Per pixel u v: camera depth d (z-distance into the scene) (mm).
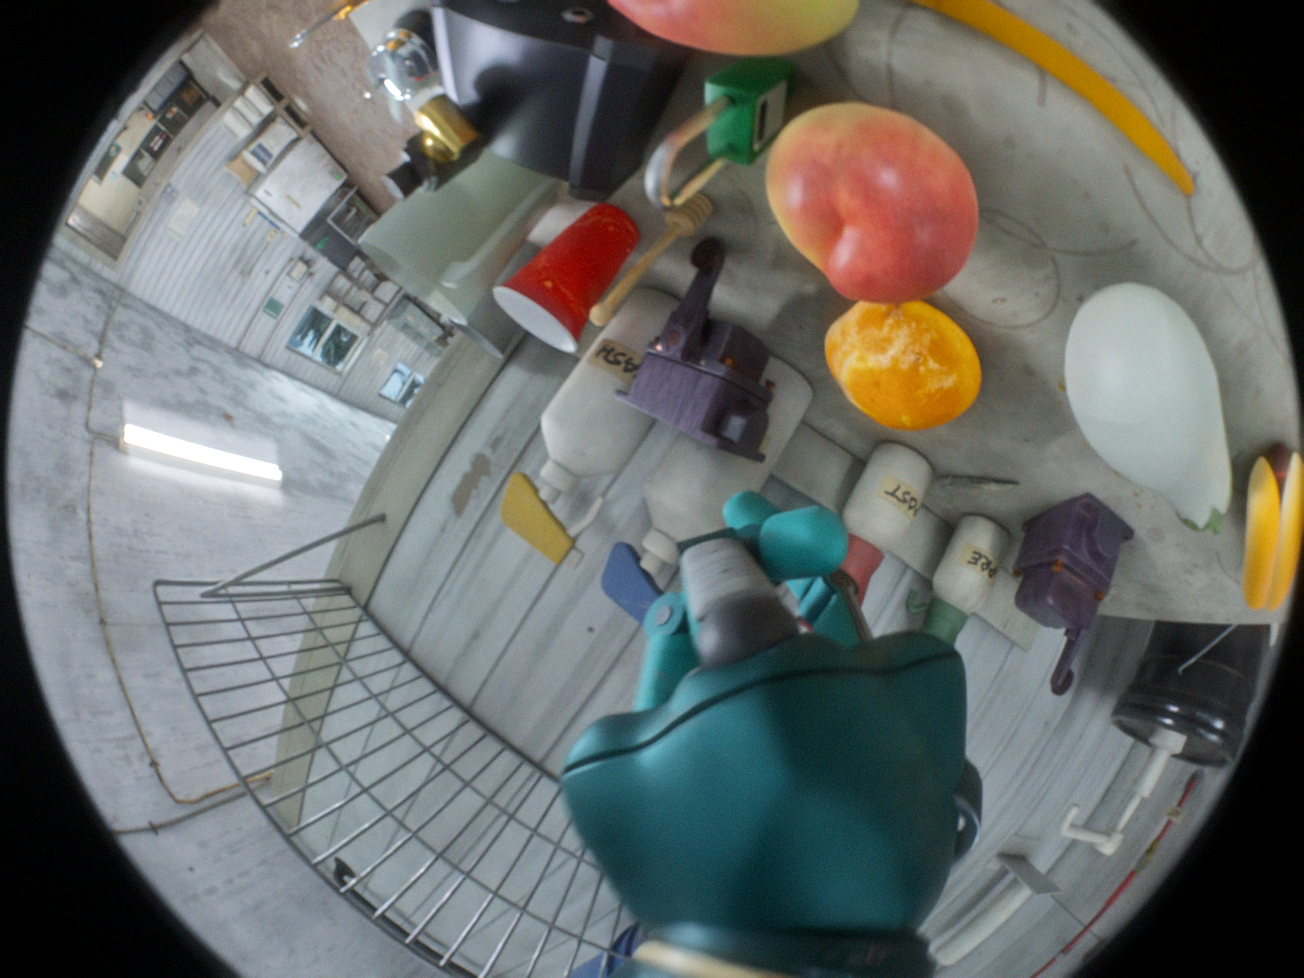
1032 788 327
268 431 2186
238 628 833
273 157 1566
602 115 133
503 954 355
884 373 189
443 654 466
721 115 110
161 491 817
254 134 1389
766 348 293
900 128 76
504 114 142
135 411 811
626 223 274
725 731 50
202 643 194
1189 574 99
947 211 83
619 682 441
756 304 297
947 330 163
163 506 791
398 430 519
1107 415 74
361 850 415
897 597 424
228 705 569
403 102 1251
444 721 451
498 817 423
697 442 349
